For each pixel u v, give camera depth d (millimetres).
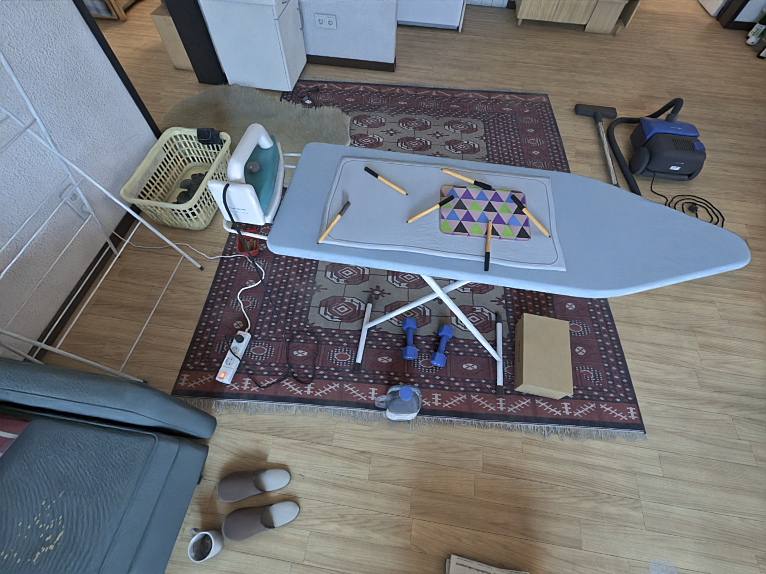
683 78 2797
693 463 1388
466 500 1310
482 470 1362
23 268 1435
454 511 1292
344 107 2511
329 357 1574
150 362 1553
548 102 2589
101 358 1558
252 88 2618
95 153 1677
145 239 1894
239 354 1534
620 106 2590
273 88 2569
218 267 1804
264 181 815
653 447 1415
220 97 2486
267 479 1318
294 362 1559
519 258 785
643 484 1348
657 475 1364
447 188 887
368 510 1289
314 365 1549
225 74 2618
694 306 1748
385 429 1431
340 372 1540
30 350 1509
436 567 1209
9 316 1409
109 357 1561
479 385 1523
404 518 1278
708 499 1327
